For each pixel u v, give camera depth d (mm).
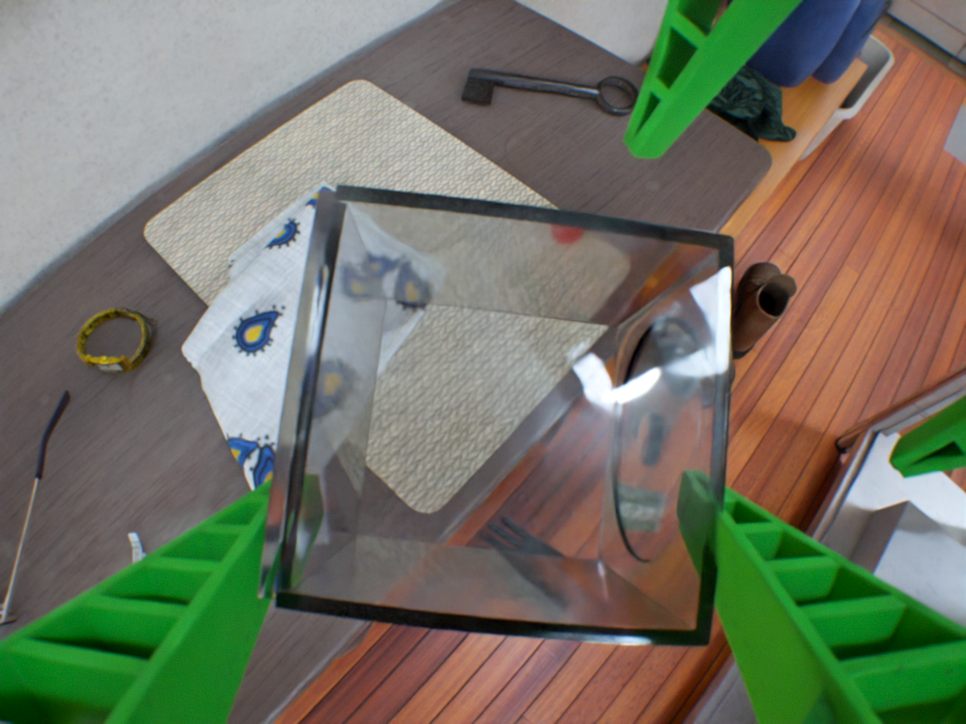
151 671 60
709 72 93
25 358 341
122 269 372
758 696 75
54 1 268
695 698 970
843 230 1460
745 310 1177
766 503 1132
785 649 69
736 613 86
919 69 1866
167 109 386
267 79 441
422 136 427
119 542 297
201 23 358
